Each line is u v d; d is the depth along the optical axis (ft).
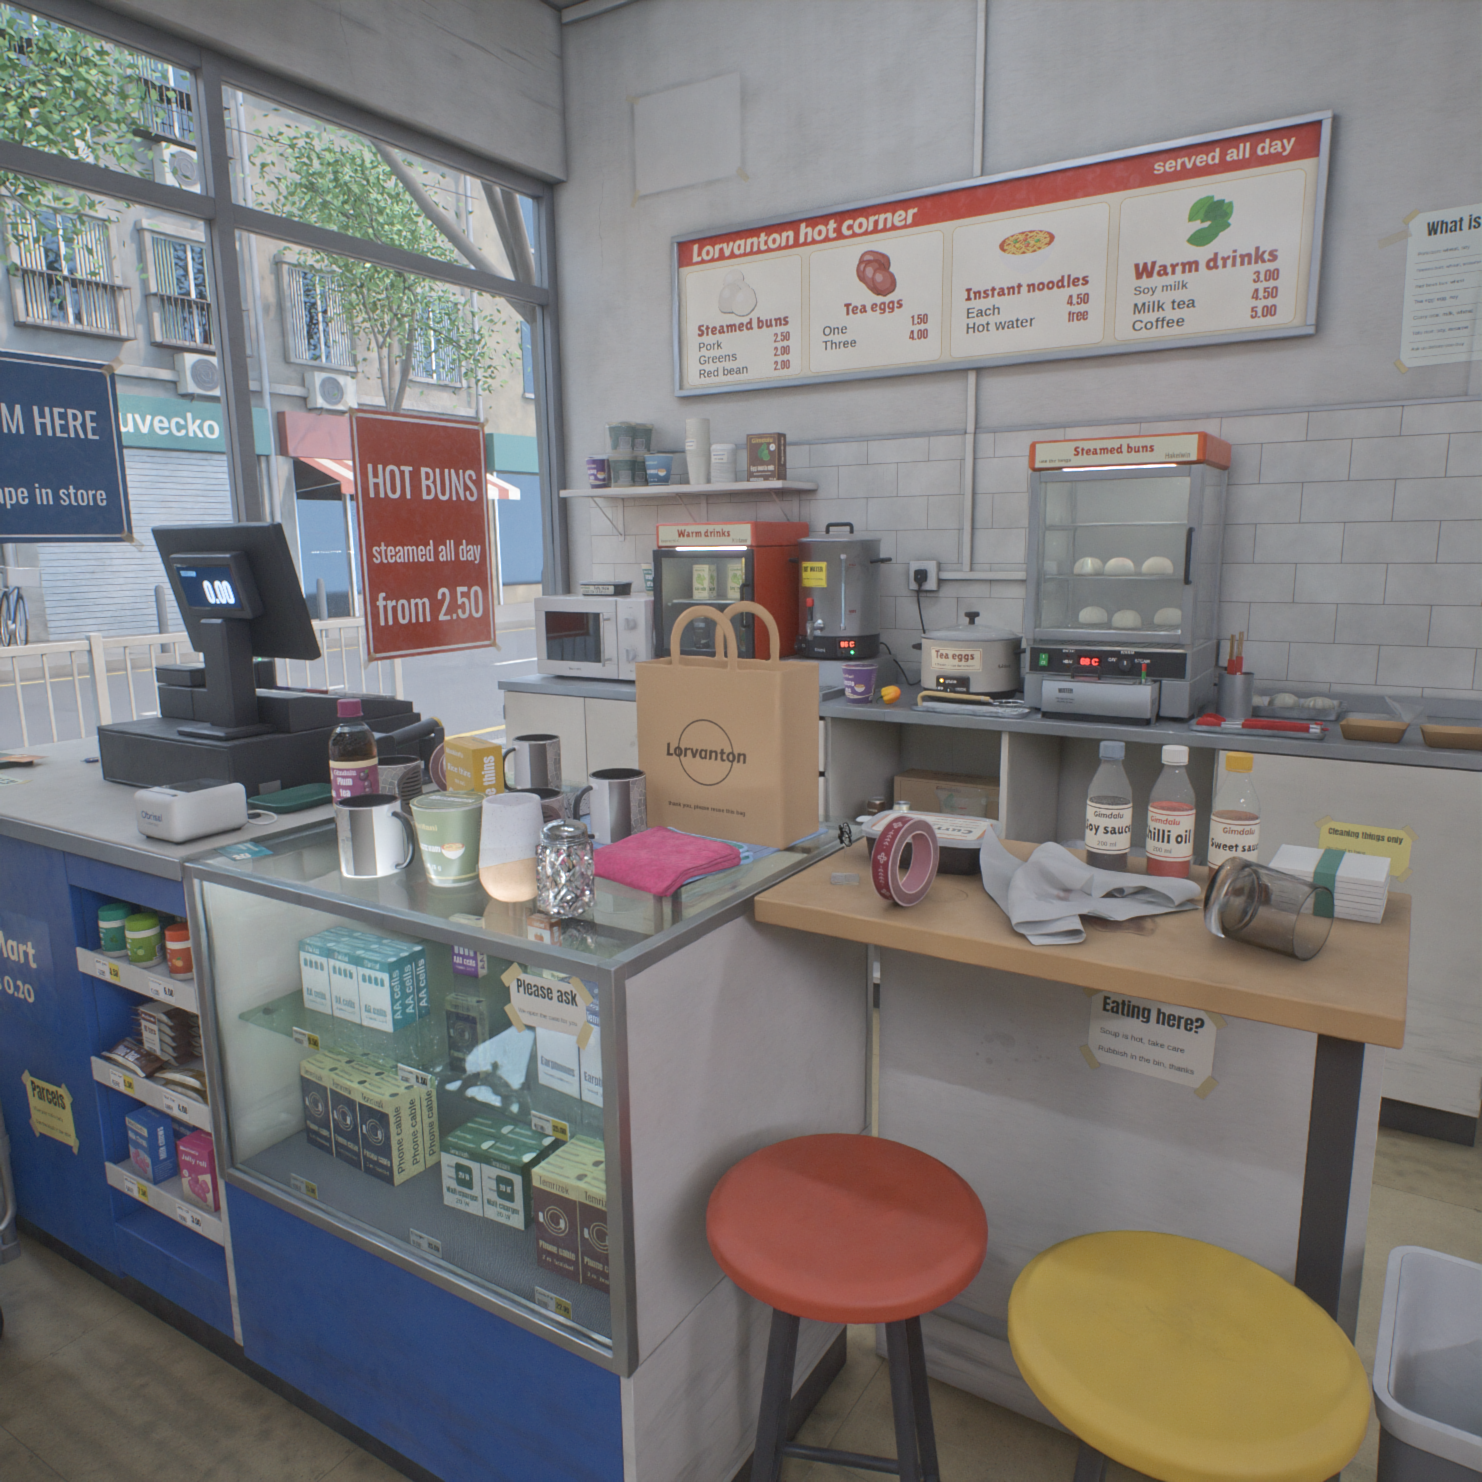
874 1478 5.105
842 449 11.021
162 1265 5.826
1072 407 9.789
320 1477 5.151
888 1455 5.232
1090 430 9.722
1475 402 8.219
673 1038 4.061
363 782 4.916
